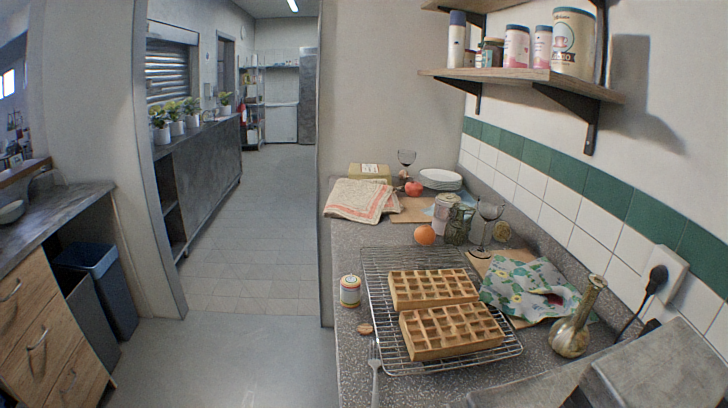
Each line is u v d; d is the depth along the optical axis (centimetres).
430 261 76.1
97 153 116.4
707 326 24.1
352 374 44.3
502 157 101.0
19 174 84.4
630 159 46.8
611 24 44.2
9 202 78.3
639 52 38.8
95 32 91.6
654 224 40.2
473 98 121.6
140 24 100.0
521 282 63.8
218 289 194.7
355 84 122.0
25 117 434.0
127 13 92.3
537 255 79.0
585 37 42.3
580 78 45.8
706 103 25.3
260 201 340.3
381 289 65.3
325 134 129.3
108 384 102.9
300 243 260.7
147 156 127.6
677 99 32.0
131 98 109.7
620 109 47.9
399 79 122.9
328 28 111.1
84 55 94.8
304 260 237.2
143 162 124.1
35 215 81.2
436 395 40.4
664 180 37.9
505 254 78.7
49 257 117.6
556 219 72.7
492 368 44.6
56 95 98.4
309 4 470.9
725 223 23.4
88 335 98.7
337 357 47.6
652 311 38.3
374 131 131.0
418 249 77.9
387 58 118.7
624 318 45.0
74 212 91.9
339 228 90.6
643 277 39.7
